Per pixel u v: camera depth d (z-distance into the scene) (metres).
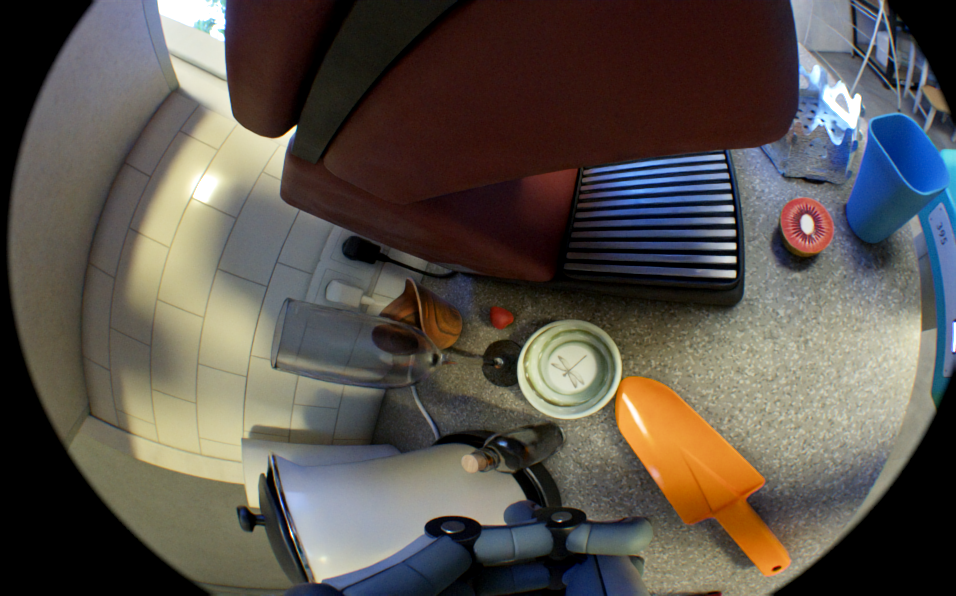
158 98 0.114
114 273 0.102
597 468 0.150
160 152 0.146
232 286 0.234
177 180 0.173
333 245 0.327
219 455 0.155
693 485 0.089
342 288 0.312
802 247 0.100
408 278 0.290
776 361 0.104
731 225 0.144
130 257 0.124
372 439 0.349
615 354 0.177
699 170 0.163
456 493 0.127
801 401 0.074
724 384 0.125
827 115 0.091
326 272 0.319
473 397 0.268
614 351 0.178
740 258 0.124
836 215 0.094
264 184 0.262
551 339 0.230
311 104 0.056
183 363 0.166
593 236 0.209
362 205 0.133
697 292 0.150
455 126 0.053
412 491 0.117
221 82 0.217
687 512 0.074
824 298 0.091
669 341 0.171
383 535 0.071
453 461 0.167
